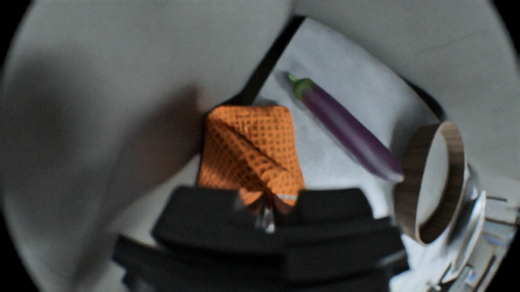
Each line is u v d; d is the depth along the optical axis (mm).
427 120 222
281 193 146
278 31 245
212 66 127
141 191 105
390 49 205
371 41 220
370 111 221
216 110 181
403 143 219
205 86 135
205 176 208
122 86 54
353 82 224
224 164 158
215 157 170
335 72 224
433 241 149
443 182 206
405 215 179
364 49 229
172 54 75
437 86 179
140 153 89
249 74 240
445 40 94
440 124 166
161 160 121
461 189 158
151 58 62
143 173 101
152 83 73
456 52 89
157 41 59
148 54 59
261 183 130
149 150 99
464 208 196
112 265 71
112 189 69
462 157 166
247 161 138
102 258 58
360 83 224
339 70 225
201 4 67
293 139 191
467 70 88
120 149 69
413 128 221
